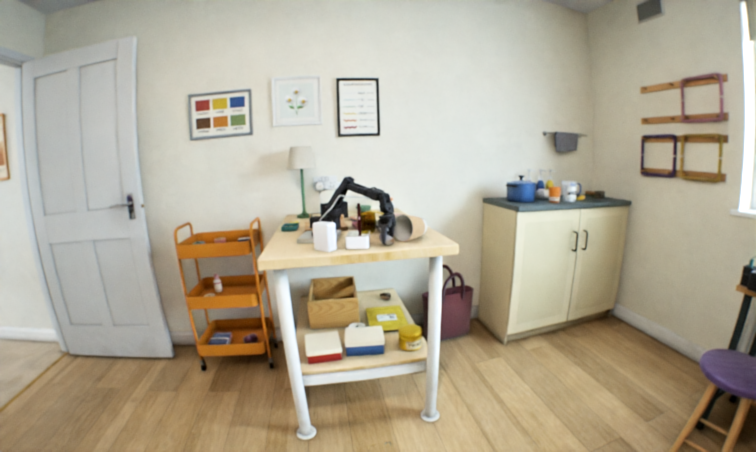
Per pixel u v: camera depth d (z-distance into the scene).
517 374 1.605
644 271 1.833
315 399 1.497
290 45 1.741
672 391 1.211
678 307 1.550
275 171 1.871
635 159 1.856
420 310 2.220
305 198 1.935
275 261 1.026
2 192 1.487
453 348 1.926
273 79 1.745
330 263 1.061
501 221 1.906
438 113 1.982
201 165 1.779
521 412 1.317
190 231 1.742
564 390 1.416
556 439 1.118
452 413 1.368
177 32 1.588
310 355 1.294
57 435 0.975
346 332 1.437
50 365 1.460
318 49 1.776
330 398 1.507
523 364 1.688
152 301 1.680
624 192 1.985
